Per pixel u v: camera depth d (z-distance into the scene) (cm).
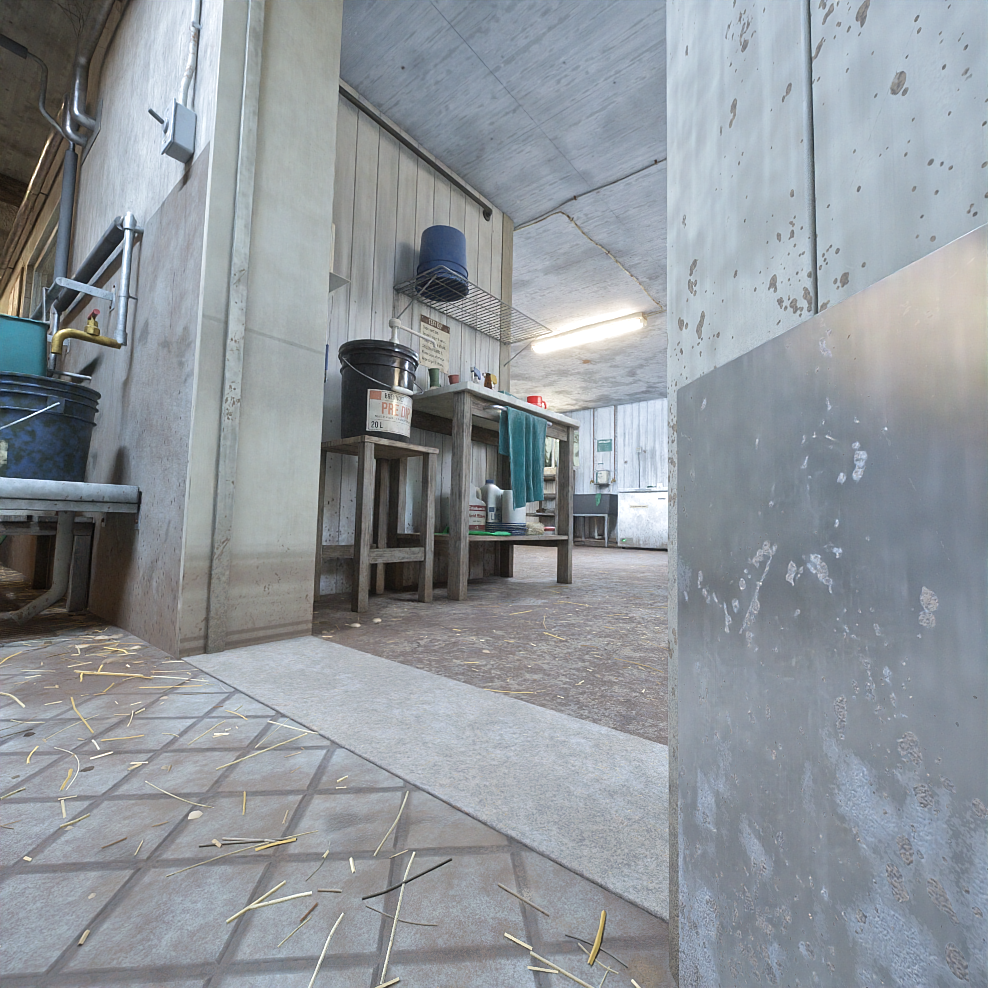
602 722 75.6
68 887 39.6
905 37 17.5
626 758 63.1
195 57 124.2
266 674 93.8
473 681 93.8
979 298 14.7
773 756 22.6
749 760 24.3
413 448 181.3
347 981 32.1
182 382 114.3
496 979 32.5
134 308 145.3
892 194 17.8
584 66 204.7
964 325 15.1
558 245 336.0
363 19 187.8
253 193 118.5
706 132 30.6
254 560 116.2
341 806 51.7
